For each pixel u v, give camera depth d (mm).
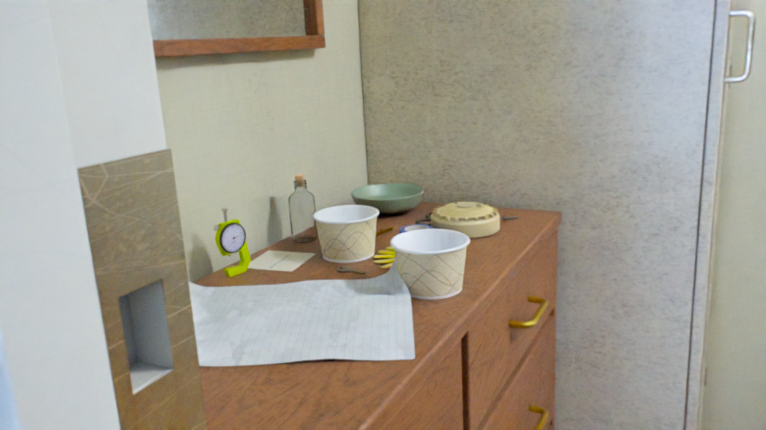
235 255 945
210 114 879
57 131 162
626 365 1134
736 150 1518
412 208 1160
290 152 1047
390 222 1077
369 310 717
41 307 162
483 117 1141
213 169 891
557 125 1087
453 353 687
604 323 1133
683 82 987
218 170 900
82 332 172
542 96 1086
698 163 1005
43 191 160
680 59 981
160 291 213
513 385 910
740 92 1487
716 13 949
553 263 1080
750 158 1510
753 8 1438
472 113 1148
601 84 1040
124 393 201
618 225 1081
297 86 1051
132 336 224
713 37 959
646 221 1060
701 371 1163
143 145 201
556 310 1167
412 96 1192
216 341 665
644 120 1024
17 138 153
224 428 516
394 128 1224
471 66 1128
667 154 1021
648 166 1038
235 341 660
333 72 1143
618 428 1169
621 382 1145
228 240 844
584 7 1024
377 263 881
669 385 1108
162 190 209
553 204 1122
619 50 1016
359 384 572
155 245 208
